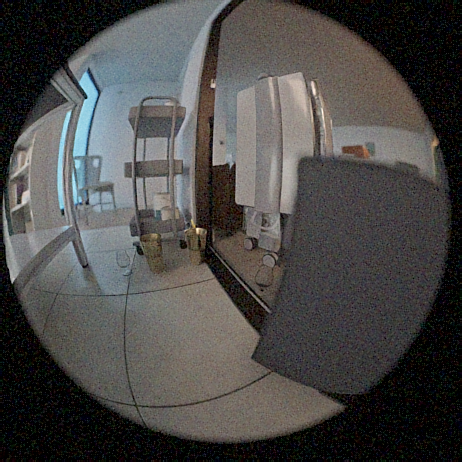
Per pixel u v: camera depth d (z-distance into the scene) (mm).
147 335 239
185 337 262
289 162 417
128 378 89
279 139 412
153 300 373
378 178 53
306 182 97
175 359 191
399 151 1115
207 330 293
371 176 57
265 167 473
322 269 94
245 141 530
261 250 761
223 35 606
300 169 99
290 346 121
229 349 237
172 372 153
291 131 380
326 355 79
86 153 1324
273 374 154
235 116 3454
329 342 81
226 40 709
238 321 327
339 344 70
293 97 328
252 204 569
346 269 77
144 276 485
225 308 377
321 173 86
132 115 450
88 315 206
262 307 379
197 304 387
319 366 81
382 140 1516
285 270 124
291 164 413
